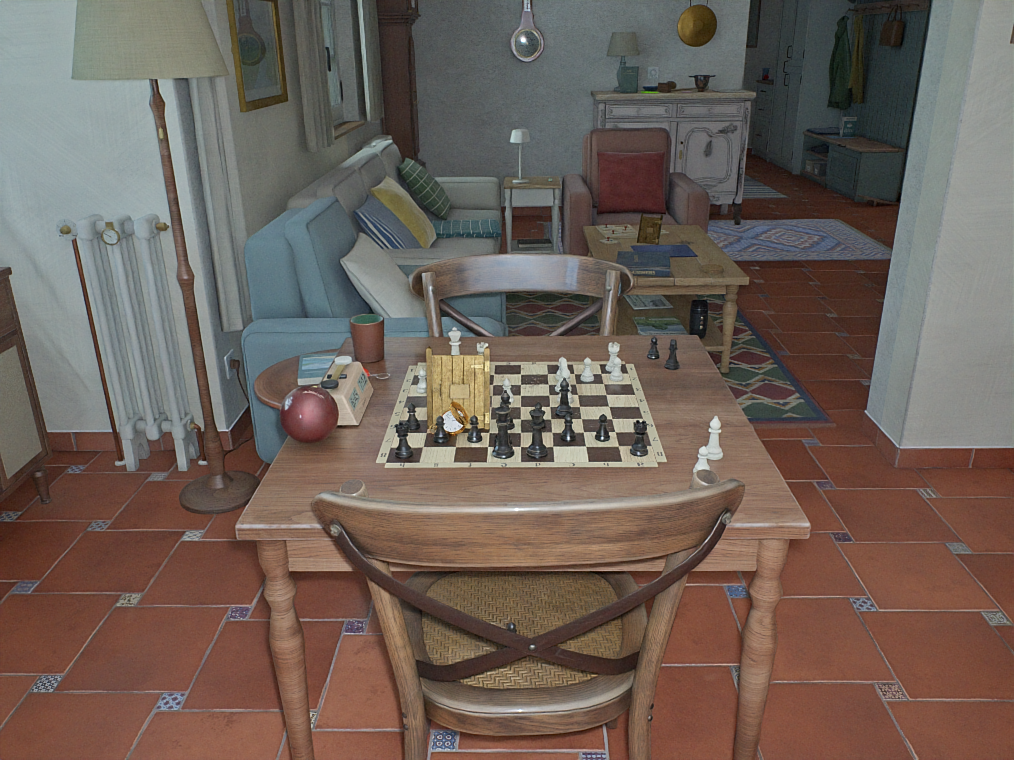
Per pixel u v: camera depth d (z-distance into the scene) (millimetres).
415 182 4657
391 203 3873
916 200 2689
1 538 2524
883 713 1821
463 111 6792
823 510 2607
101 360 2823
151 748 1759
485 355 1458
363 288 2616
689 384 1648
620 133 4987
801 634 2066
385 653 2023
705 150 6377
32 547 2476
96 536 2527
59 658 2023
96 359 2927
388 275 2706
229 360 3014
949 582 2254
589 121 6804
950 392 2744
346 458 1374
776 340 4079
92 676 1964
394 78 6216
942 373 2719
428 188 4699
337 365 1600
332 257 2608
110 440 3040
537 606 1450
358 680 1939
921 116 2652
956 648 2011
